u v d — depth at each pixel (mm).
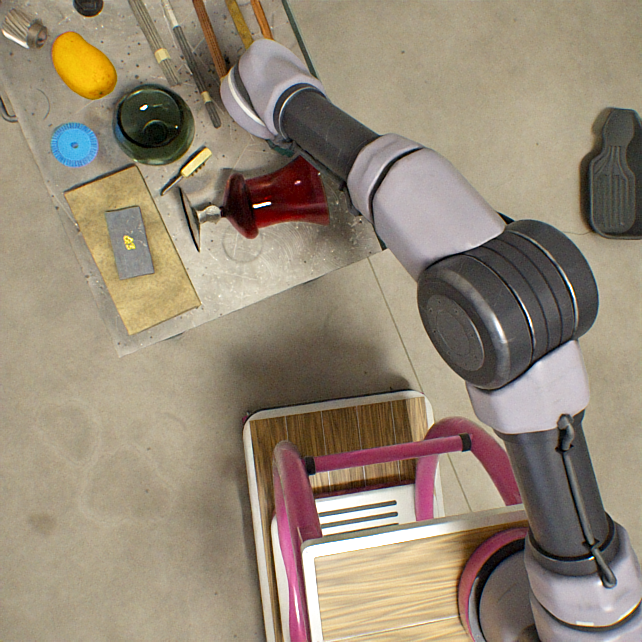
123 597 1750
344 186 615
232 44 1023
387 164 541
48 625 1720
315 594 827
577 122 1973
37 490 1722
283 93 664
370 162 550
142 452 1764
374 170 545
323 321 1845
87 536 1739
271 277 1026
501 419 514
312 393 1837
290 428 1633
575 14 1978
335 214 1043
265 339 1819
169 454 1775
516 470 562
